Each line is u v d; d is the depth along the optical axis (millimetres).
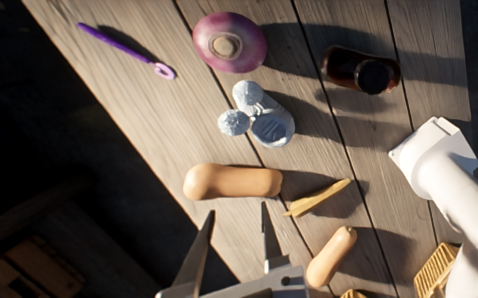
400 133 470
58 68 864
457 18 430
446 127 448
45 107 889
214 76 341
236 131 297
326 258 457
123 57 301
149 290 1076
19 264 778
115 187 1043
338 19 367
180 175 367
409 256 593
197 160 367
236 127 295
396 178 502
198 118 350
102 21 285
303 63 371
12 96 852
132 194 1073
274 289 146
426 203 554
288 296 144
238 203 410
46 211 823
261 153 395
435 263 581
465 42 1367
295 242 473
